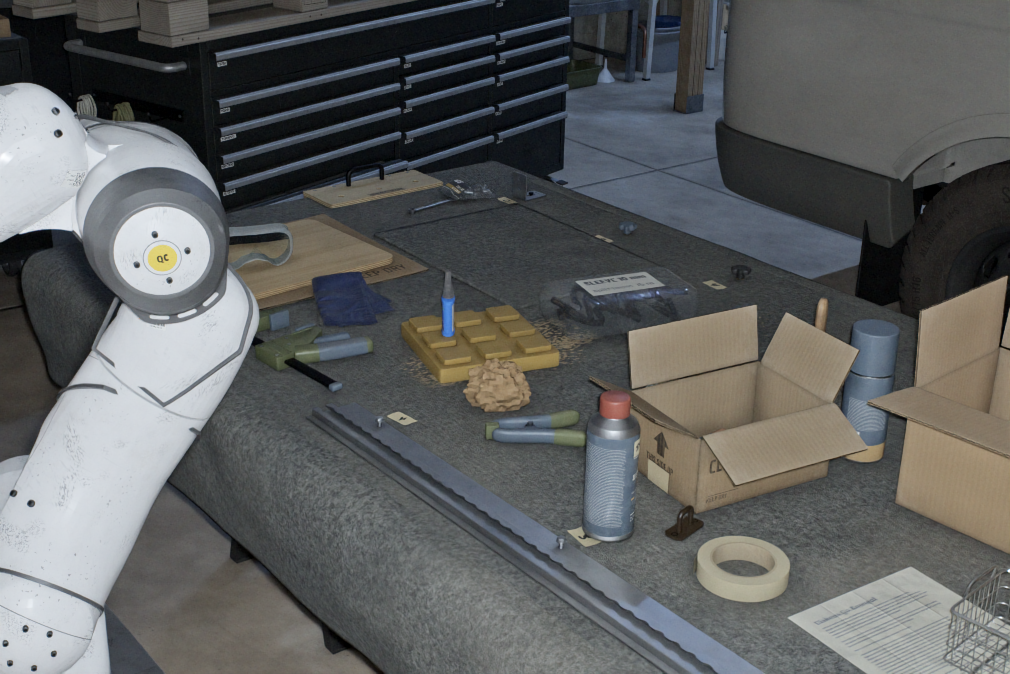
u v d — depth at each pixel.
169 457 1.137
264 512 2.036
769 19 4.071
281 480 1.989
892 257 4.115
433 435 2.046
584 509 1.789
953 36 3.600
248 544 2.150
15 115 1.004
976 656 1.574
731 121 4.328
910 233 3.890
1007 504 1.756
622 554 1.756
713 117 7.044
